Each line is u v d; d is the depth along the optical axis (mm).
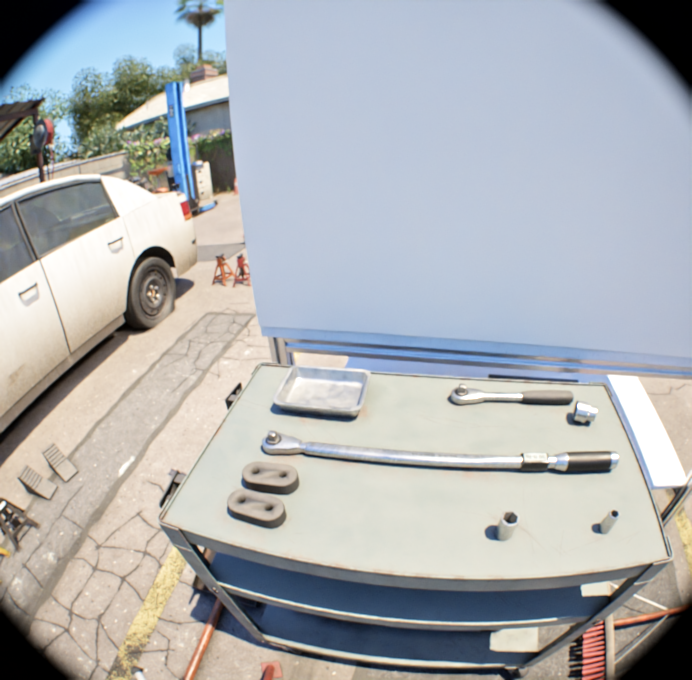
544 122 568
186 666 823
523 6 444
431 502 532
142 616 965
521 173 636
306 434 681
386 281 826
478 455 575
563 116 549
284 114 682
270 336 981
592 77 482
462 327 836
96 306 2264
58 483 1481
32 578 978
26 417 1931
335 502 547
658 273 636
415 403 736
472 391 724
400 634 825
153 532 1308
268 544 483
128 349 2654
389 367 1848
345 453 610
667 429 1519
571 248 680
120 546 1225
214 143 9808
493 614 518
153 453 1714
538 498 507
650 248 618
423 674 813
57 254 1878
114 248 2381
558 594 520
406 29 536
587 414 611
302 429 693
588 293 715
